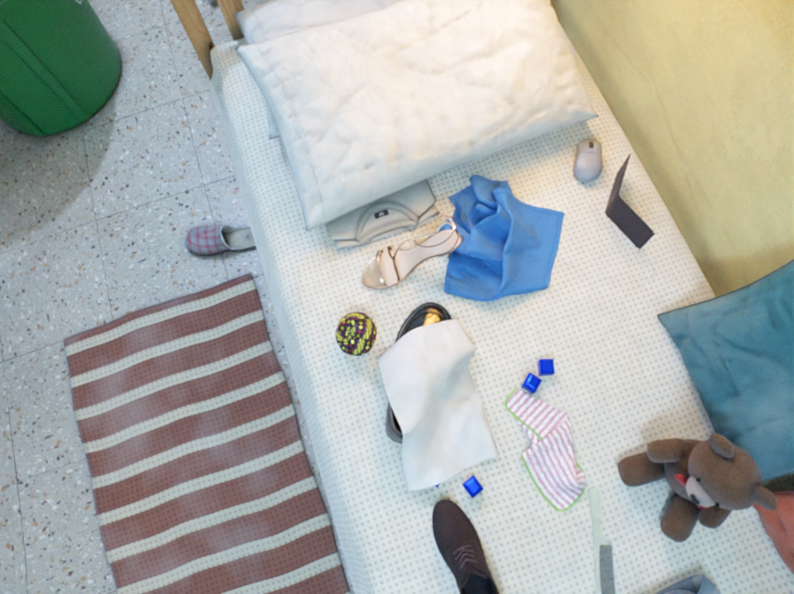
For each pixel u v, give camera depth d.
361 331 1.047
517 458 1.039
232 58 1.366
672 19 1.082
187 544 1.552
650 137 1.298
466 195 1.222
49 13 1.669
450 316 1.117
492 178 1.235
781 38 0.857
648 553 0.977
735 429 0.963
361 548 1.007
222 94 1.367
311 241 1.197
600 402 1.068
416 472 0.999
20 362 1.746
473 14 1.137
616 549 0.981
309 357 1.121
